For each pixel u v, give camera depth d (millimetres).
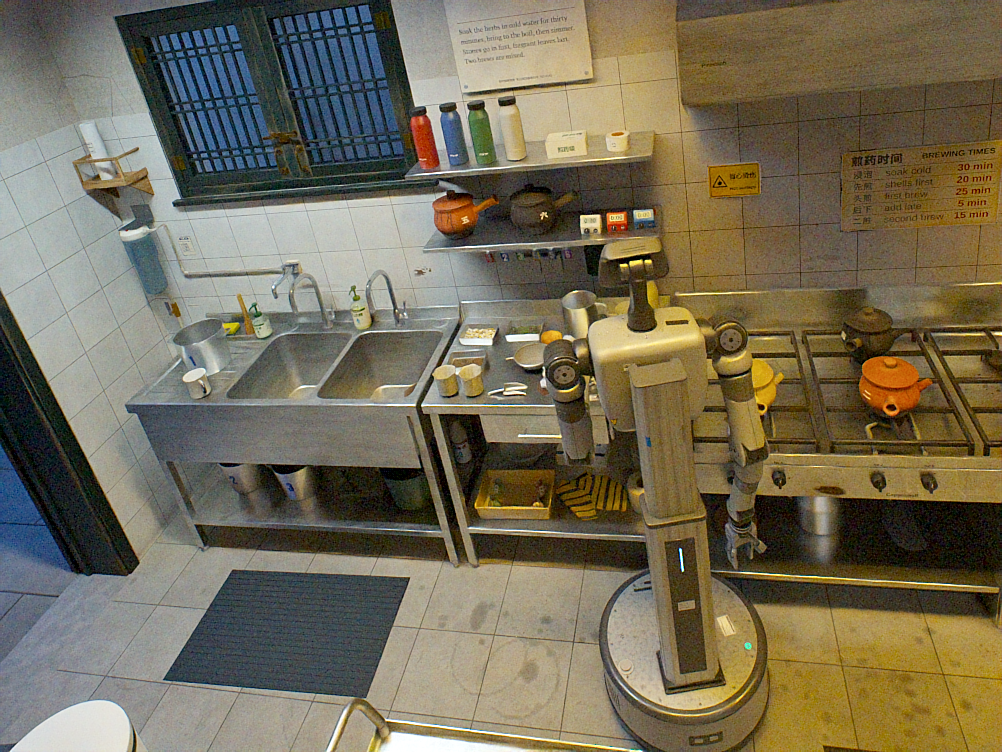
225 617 2859
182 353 2922
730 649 2162
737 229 2668
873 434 2260
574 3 2421
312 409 2667
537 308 2972
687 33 1813
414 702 2426
